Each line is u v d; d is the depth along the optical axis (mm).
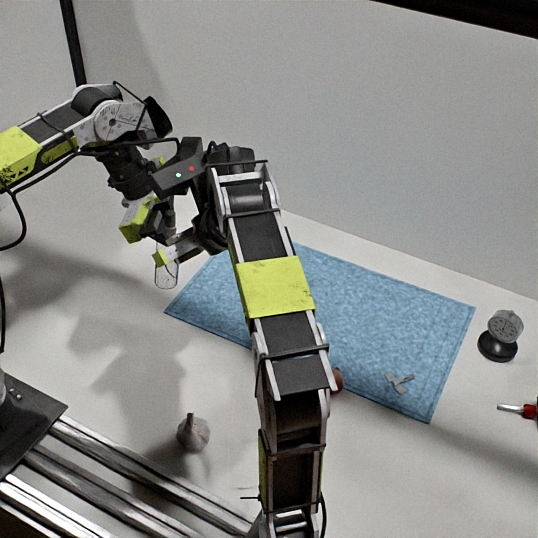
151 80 1545
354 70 1274
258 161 822
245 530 1007
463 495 1087
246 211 779
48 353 1276
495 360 1279
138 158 997
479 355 1295
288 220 1571
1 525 1520
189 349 1290
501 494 1089
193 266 1454
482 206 1324
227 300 1379
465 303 1392
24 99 1516
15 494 1040
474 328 1344
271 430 675
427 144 1297
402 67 1222
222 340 1308
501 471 1119
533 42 1084
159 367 1258
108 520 1045
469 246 1400
